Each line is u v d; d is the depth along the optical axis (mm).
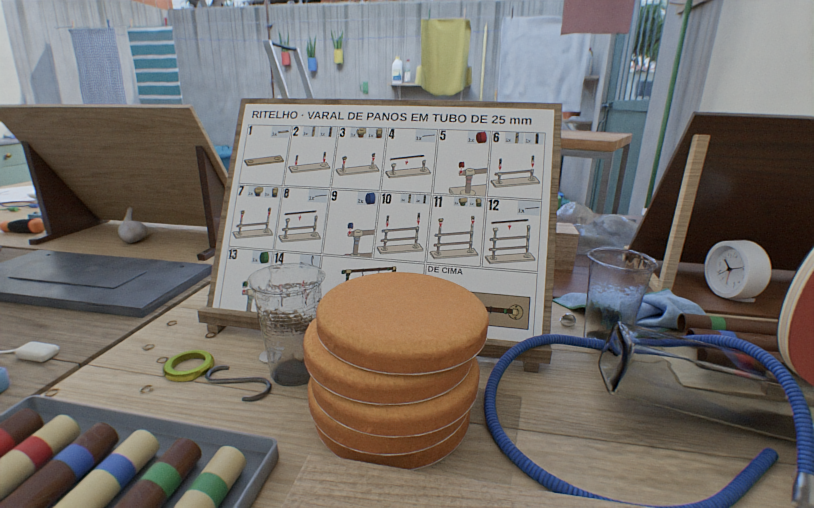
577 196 3507
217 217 814
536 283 496
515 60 3079
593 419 405
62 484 303
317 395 342
